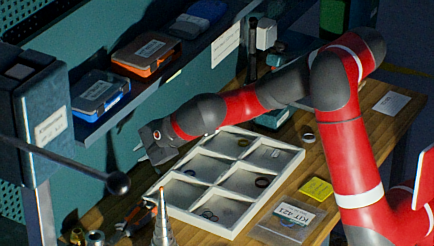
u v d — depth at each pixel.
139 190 2.725
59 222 2.542
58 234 2.555
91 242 2.459
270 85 2.360
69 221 2.584
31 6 2.268
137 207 2.621
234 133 2.933
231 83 3.179
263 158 2.837
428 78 4.890
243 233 2.578
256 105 2.418
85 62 2.428
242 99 2.432
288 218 2.606
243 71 3.239
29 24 2.281
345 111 2.073
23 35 2.274
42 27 2.260
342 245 3.441
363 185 2.118
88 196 2.630
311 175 2.782
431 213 2.245
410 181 2.295
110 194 2.710
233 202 2.673
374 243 2.160
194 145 2.849
